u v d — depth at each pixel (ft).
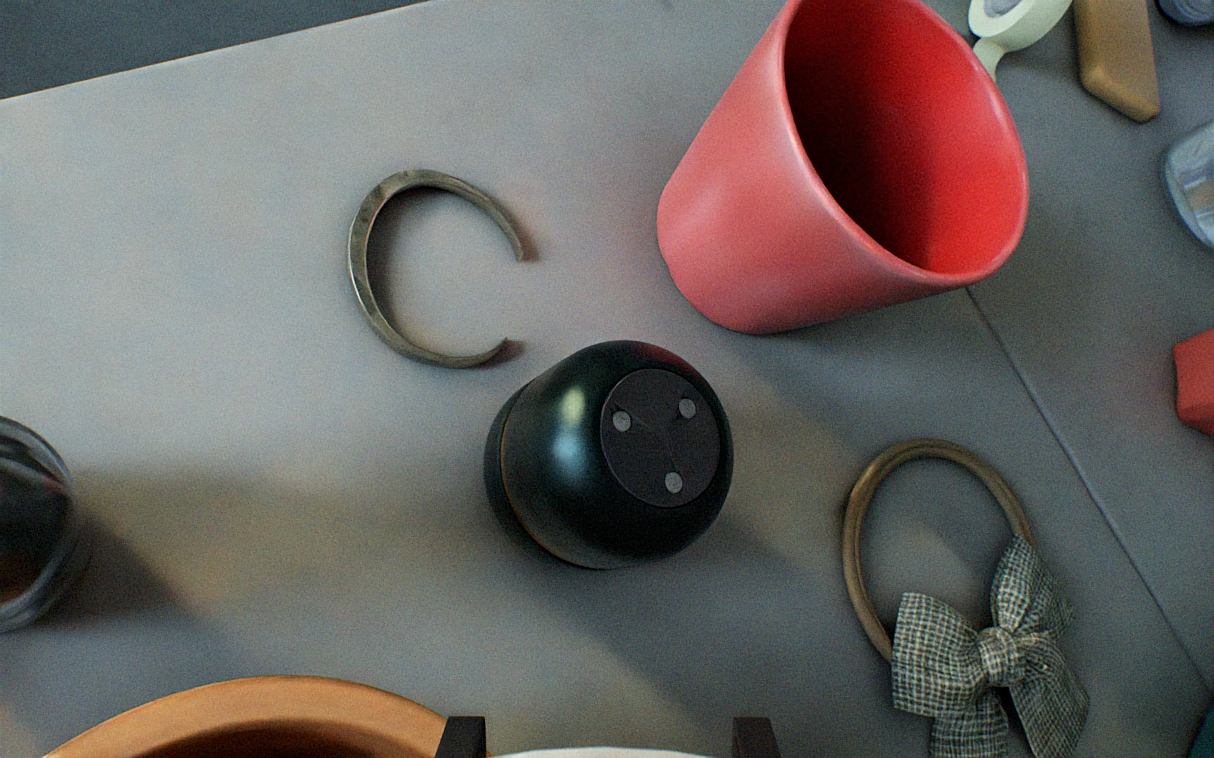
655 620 0.917
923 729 1.042
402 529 0.820
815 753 0.961
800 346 1.132
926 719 1.049
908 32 0.954
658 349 0.778
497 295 0.942
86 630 0.682
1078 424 1.363
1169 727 1.253
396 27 0.983
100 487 0.714
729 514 1.001
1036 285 1.420
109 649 0.685
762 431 1.060
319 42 0.931
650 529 0.715
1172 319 1.589
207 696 0.429
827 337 1.160
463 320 0.914
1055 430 1.336
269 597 0.750
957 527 1.170
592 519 0.707
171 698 0.423
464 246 0.941
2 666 0.651
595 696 0.861
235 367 0.792
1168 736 1.246
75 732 0.660
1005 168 0.941
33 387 0.713
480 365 0.908
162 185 0.809
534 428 0.731
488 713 0.808
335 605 0.773
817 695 0.985
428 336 0.890
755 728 0.311
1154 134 1.768
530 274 0.970
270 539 0.764
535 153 1.022
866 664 1.030
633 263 1.043
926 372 1.232
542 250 0.987
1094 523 1.309
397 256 0.900
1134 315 1.532
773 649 0.975
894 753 1.012
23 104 0.773
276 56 0.902
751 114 0.825
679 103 1.158
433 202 0.939
